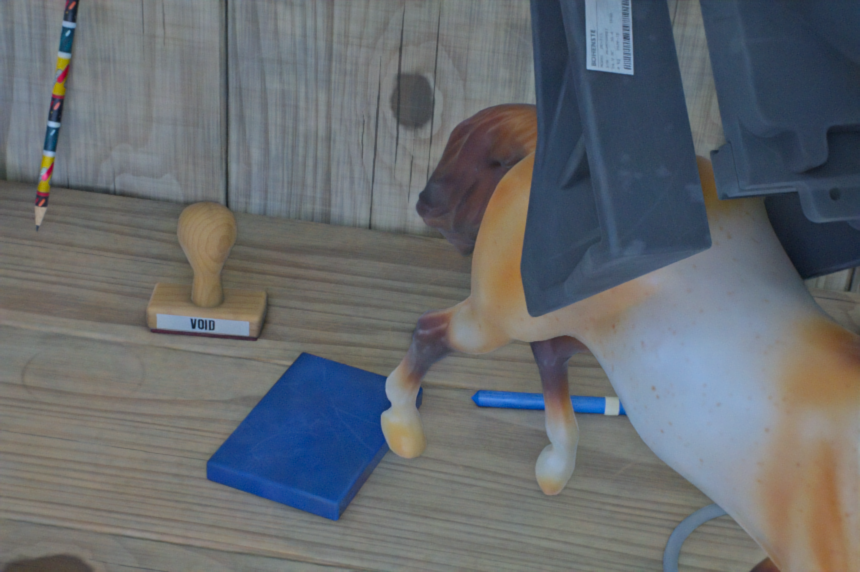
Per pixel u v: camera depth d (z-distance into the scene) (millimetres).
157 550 776
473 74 982
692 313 358
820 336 355
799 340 354
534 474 840
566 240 352
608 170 300
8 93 1033
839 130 297
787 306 360
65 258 977
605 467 849
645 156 303
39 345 904
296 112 1012
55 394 869
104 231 1005
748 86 287
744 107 289
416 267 995
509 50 971
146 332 920
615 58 304
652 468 851
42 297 942
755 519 364
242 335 916
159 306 912
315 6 973
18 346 902
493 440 861
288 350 915
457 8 961
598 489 834
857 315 983
